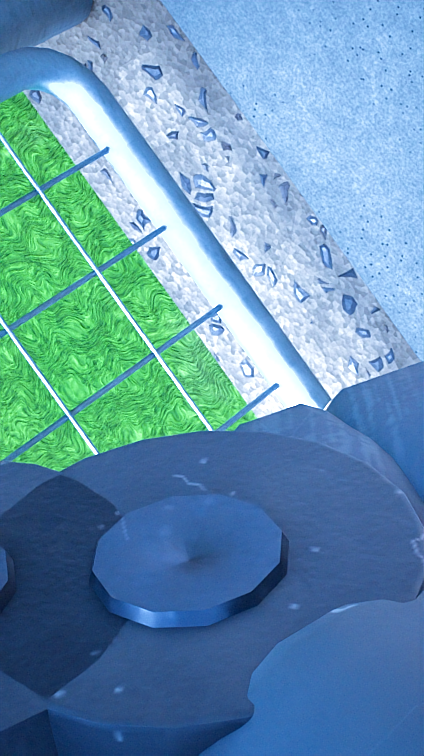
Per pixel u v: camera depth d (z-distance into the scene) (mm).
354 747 55
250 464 69
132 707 58
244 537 64
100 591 63
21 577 65
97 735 58
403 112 1427
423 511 67
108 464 70
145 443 71
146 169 1478
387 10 1392
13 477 70
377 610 61
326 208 1518
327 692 57
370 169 1472
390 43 1405
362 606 61
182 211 1480
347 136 1471
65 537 66
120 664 60
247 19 1477
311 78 1466
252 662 60
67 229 1423
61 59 1469
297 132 1500
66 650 61
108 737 58
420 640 59
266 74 1491
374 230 1498
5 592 64
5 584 64
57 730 59
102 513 67
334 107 1465
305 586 62
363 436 71
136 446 70
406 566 63
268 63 1485
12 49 1505
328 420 72
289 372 1483
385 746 55
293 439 70
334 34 1432
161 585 63
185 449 70
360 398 73
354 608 61
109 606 63
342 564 63
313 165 1505
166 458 70
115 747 58
